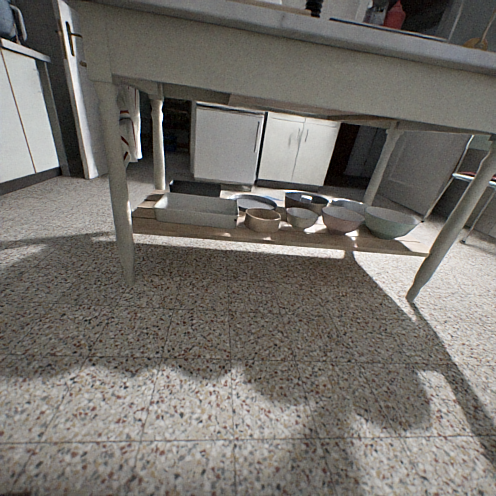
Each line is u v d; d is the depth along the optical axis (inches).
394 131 47.89
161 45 22.46
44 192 67.40
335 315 36.15
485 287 49.70
